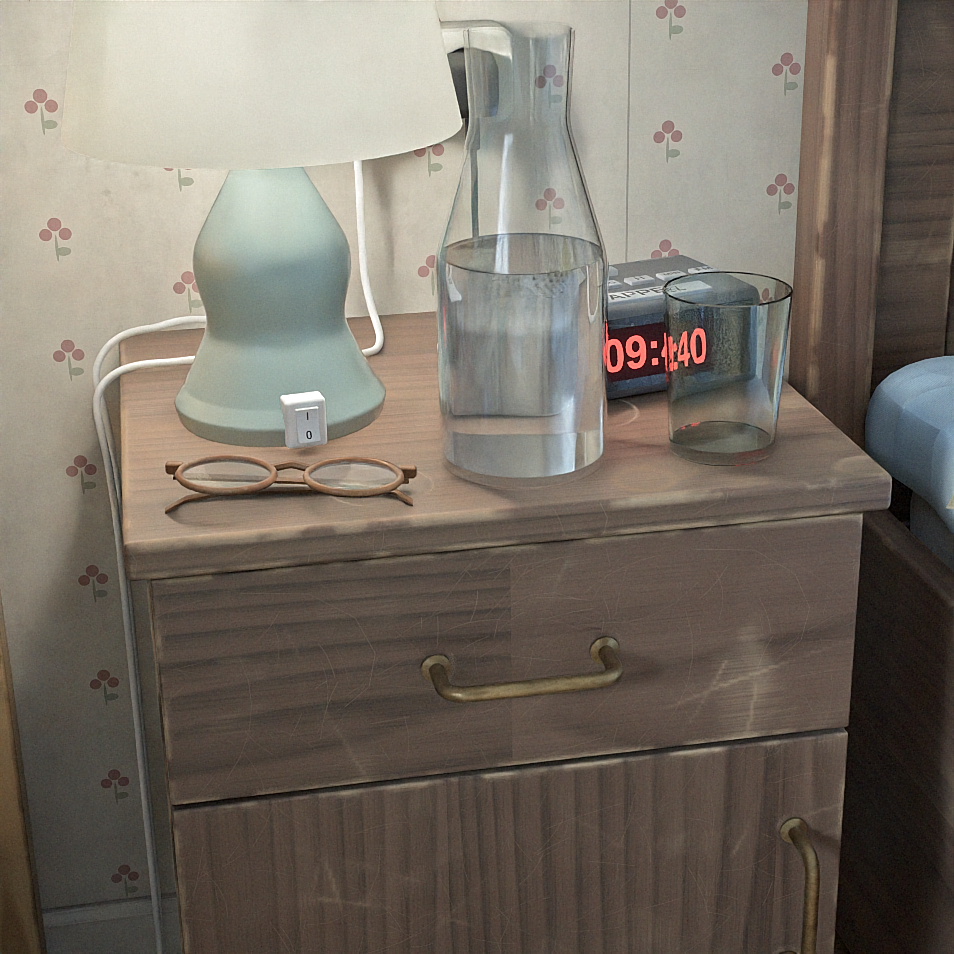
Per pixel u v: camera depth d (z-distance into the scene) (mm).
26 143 1205
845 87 1235
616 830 1038
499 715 995
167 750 964
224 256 1012
